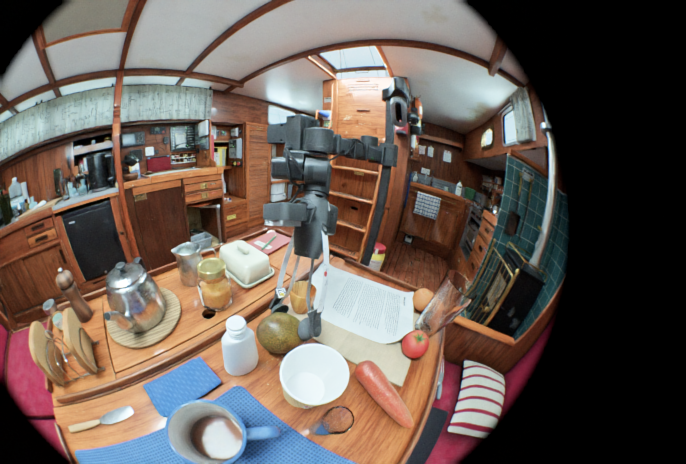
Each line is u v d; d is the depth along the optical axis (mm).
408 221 2127
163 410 149
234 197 2514
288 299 410
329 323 334
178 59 925
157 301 308
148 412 142
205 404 130
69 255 864
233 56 1035
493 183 955
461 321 330
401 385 175
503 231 342
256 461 100
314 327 244
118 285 248
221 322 346
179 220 1508
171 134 1674
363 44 659
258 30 706
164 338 281
